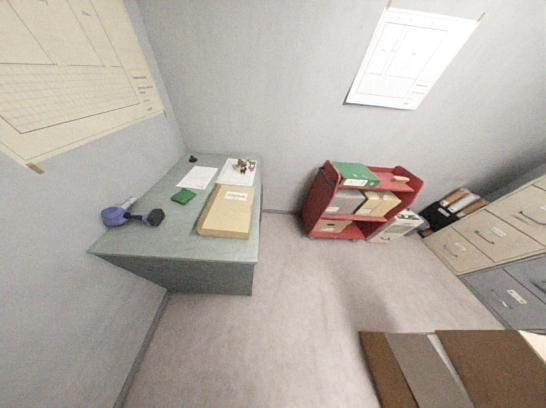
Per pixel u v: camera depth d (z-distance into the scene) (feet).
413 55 2.642
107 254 1.824
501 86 2.921
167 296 3.678
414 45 2.550
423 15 2.300
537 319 3.237
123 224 2.141
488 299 3.977
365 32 2.469
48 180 1.470
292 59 2.757
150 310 3.123
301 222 6.068
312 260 4.801
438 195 5.307
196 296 3.804
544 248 3.228
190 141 4.065
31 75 1.301
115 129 2.117
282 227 5.794
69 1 1.513
